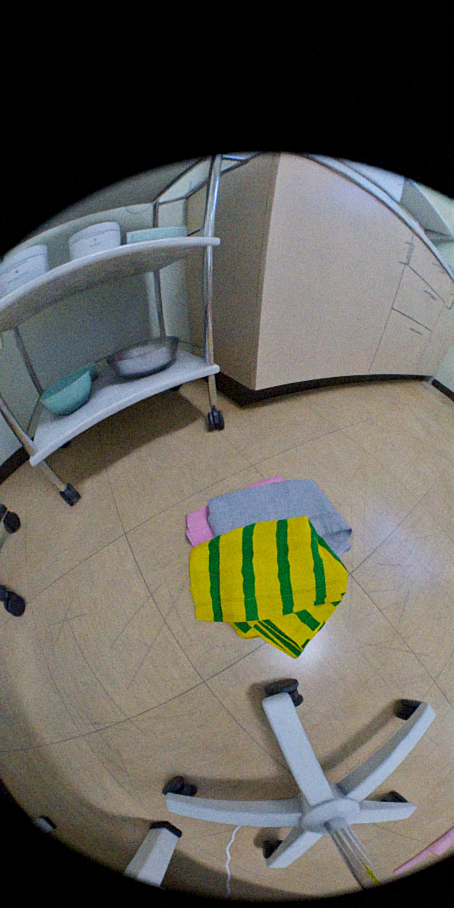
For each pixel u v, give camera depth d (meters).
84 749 0.142
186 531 0.362
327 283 0.271
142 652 0.269
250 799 0.151
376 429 0.596
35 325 0.157
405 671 0.278
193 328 0.505
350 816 0.072
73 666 0.227
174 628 0.295
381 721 0.233
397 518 0.432
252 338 0.366
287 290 0.267
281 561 0.319
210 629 0.302
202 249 0.141
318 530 0.370
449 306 0.420
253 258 0.191
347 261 0.213
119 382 0.341
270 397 0.615
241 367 0.463
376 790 0.147
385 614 0.330
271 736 0.224
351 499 0.443
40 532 0.336
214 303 0.358
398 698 0.253
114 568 0.328
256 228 0.119
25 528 0.333
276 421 0.553
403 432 0.618
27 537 0.323
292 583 0.308
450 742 0.179
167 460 0.456
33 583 0.279
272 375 0.469
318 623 0.307
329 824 0.065
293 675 0.277
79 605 0.284
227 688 0.260
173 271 0.294
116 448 0.471
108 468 0.436
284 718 0.180
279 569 0.318
